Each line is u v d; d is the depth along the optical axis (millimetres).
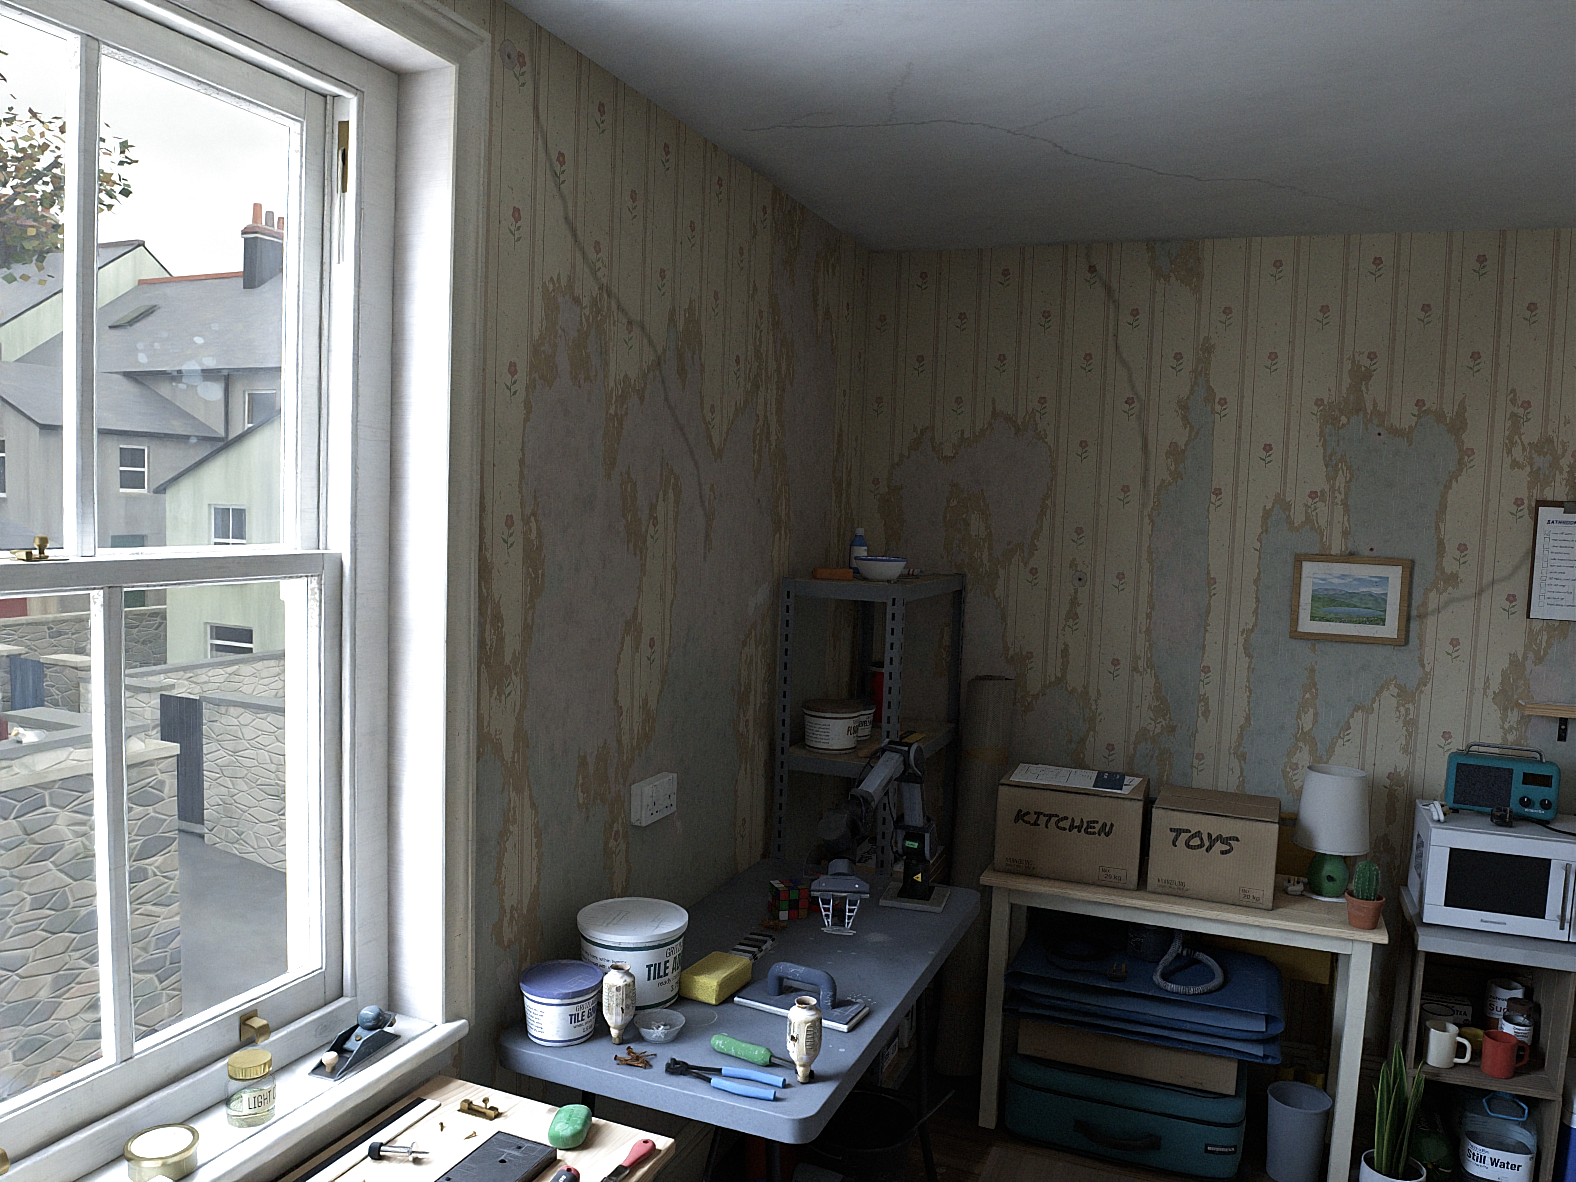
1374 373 3204
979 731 3510
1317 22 1846
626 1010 1981
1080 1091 3054
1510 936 2828
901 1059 3392
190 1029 1597
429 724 1874
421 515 1855
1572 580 3030
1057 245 3516
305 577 1758
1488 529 3117
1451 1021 2988
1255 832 2927
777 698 3221
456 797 1905
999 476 3628
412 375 1846
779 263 3040
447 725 1871
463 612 1885
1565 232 3001
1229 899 2962
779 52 2087
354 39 1681
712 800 2866
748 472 2942
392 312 1852
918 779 2680
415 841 1901
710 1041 2029
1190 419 3401
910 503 3744
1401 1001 3085
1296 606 3298
